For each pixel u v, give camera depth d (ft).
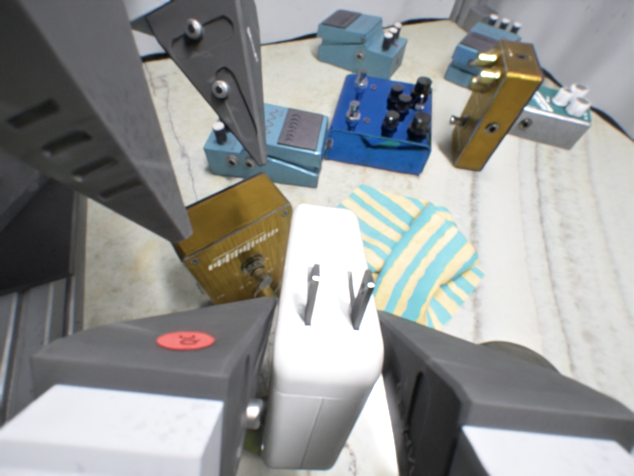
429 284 0.830
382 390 0.768
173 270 0.923
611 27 1.324
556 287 0.944
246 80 0.350
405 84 1.238
